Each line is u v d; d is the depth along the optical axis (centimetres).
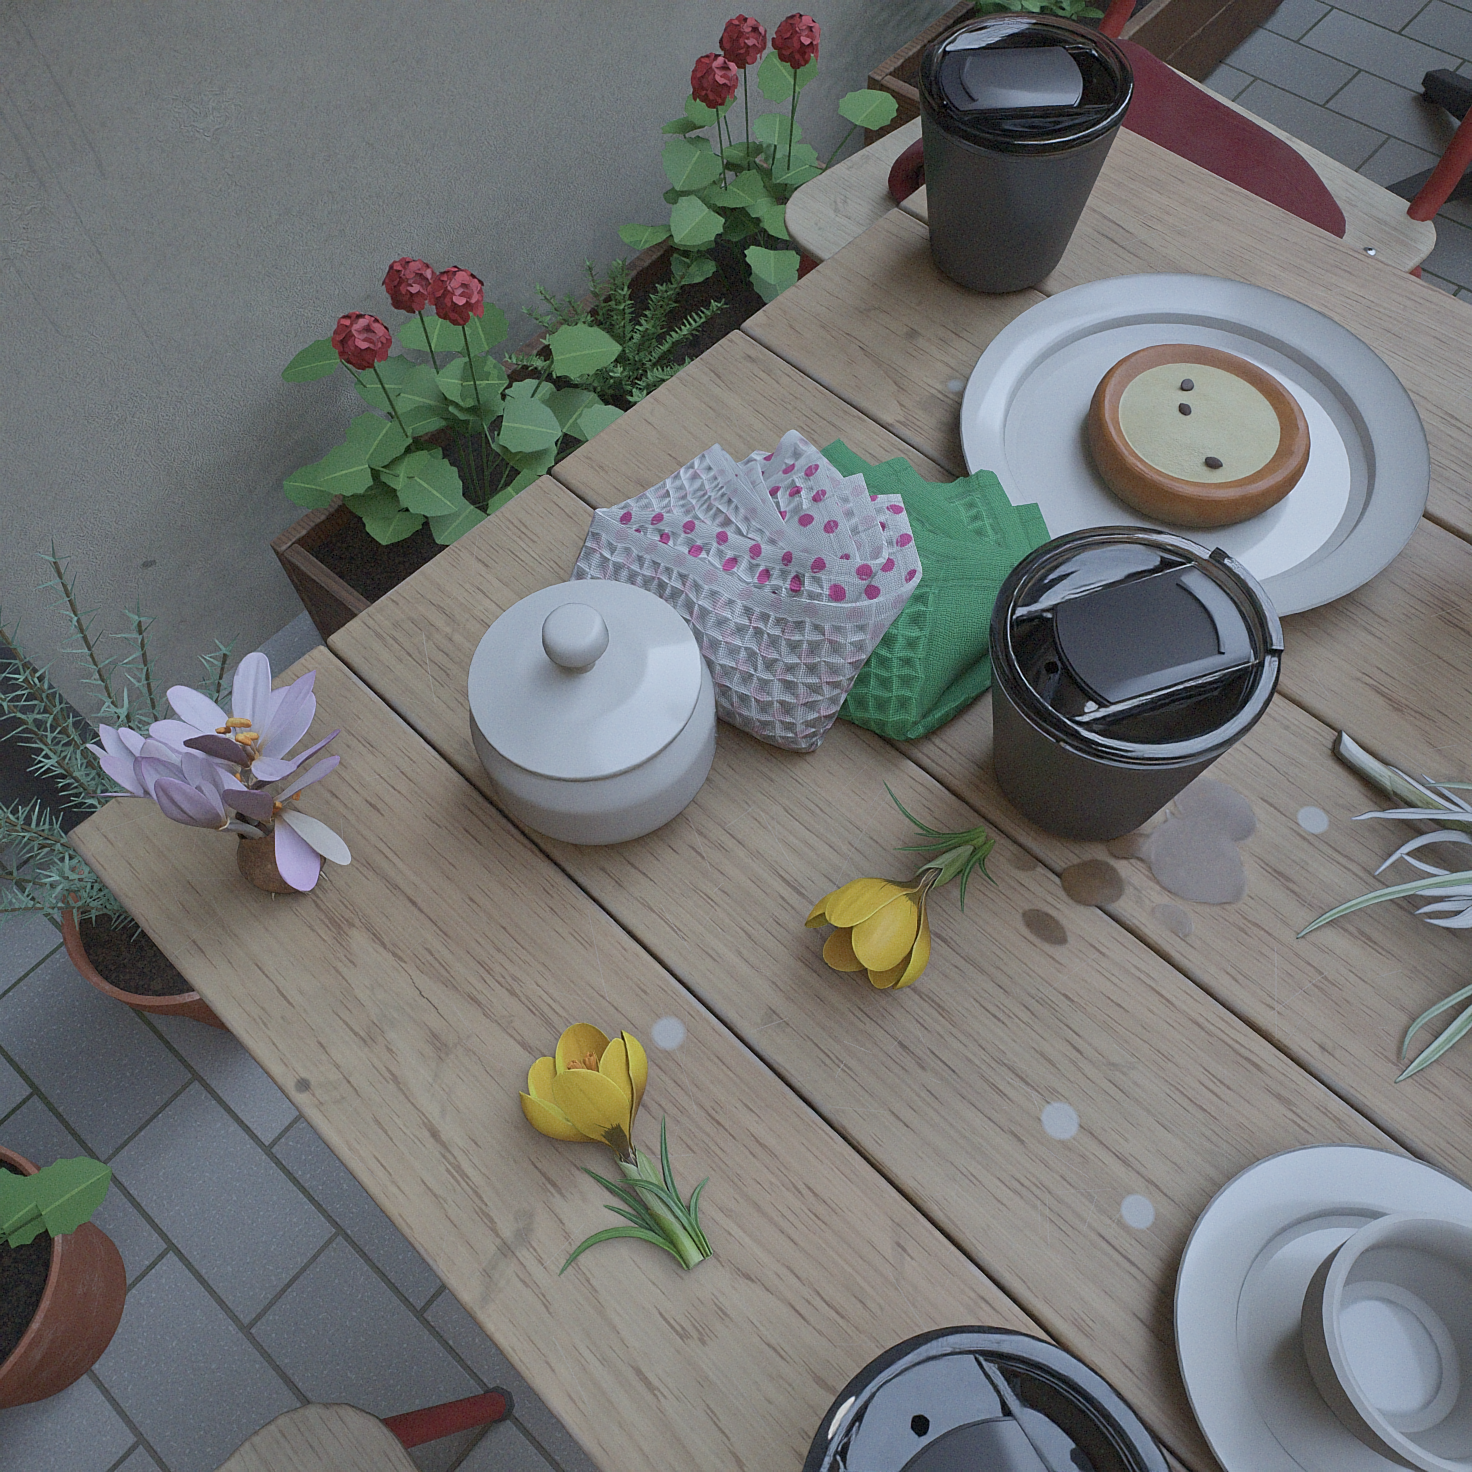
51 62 90.8
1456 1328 37.4
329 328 123.0
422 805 48.9
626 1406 38.8
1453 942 45.1
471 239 130.5
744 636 46.6
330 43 106.2
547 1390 39.1
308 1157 114.3
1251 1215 39.6
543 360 128.3
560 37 124.5
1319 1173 40.1
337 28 105.9
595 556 50.6
